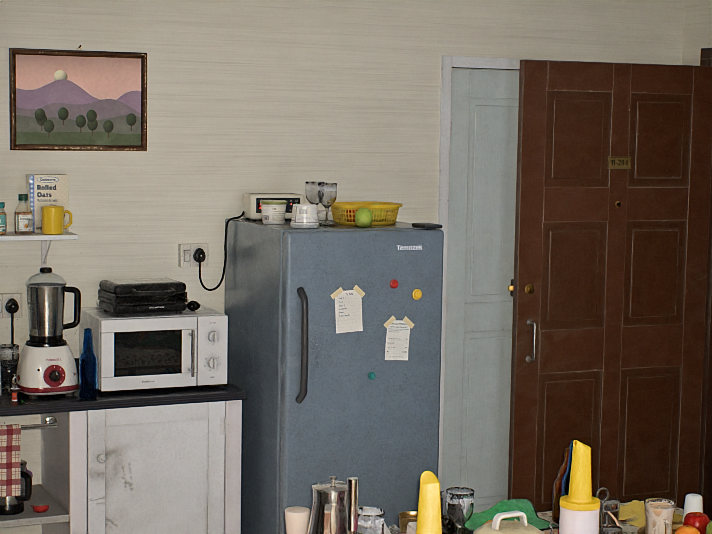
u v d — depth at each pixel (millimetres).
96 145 5240
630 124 5925
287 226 5068
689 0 6215
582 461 3360
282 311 4909
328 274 4927
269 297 5019
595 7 6068
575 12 6030
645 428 6097
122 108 5269
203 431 5058
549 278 5847
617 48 6133
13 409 4738
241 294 5280
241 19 5431
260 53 5475
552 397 5908
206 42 5383
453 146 5869
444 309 5904
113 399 4888
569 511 3358
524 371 5842
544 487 5936
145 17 5279
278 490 5001
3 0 5064
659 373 6102
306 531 3504
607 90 5859
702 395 6242
